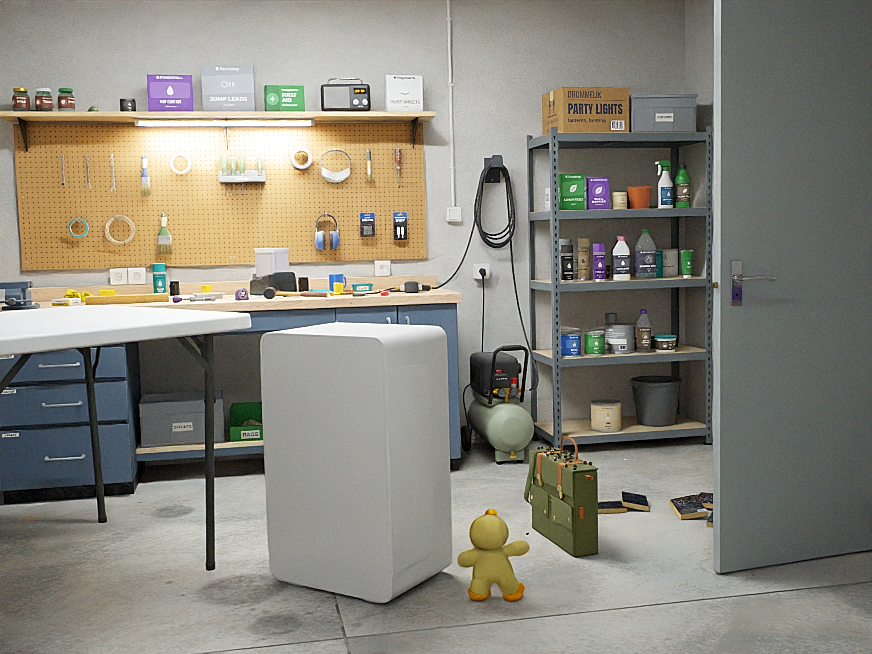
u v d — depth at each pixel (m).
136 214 5.036
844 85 3.337
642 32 5.526
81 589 3.357
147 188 4.974
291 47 5.144
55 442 4.459
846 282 3.406
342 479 3.170
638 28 5.519
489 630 2.925
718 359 3.274
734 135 3.213
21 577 3.493
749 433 3.327
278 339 3.261
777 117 3.261
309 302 4.621
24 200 4.922
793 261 3.328
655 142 5.573
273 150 5.147
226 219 5.129
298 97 5.007
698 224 5.513
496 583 3.150
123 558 3.674
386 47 5.244
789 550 3.420
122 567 3.573
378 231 5.297
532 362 5.549
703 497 4.154
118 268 5.027
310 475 3.241
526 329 5.539
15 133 4.886
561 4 5.417
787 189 3.296
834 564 3.417
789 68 3.260
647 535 3.792
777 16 3.229
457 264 5.426
